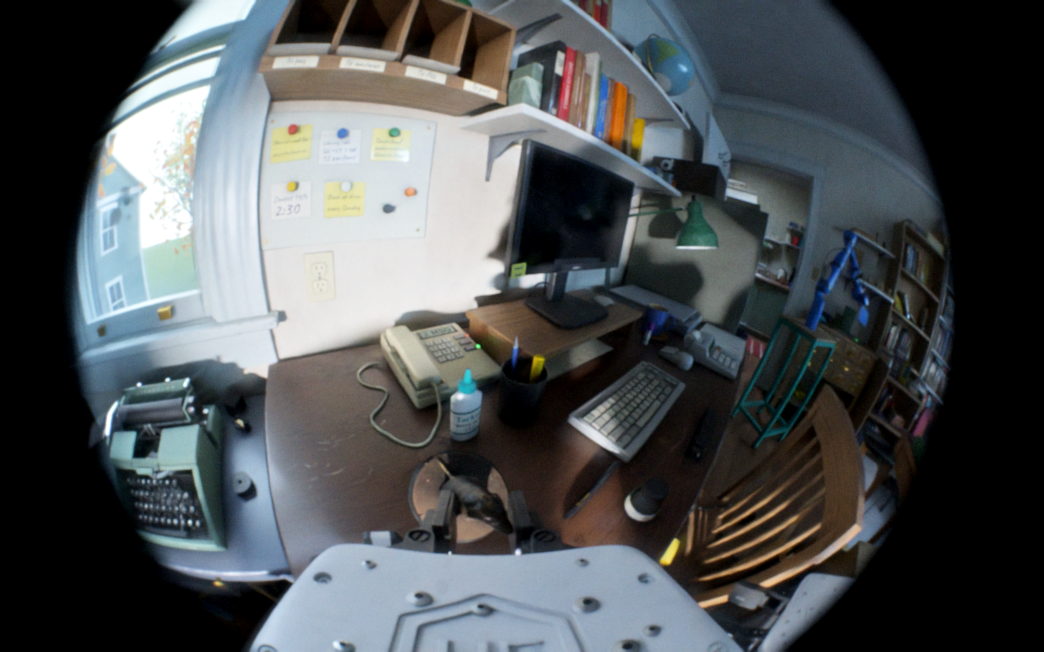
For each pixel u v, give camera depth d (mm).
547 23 447
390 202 555
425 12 288
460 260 746
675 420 494
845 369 921
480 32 377
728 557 545
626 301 1102
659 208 1168
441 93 407
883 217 593
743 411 1373
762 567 339
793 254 2747
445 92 402
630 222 1276
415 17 301
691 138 1539
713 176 943
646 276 1287
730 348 833
